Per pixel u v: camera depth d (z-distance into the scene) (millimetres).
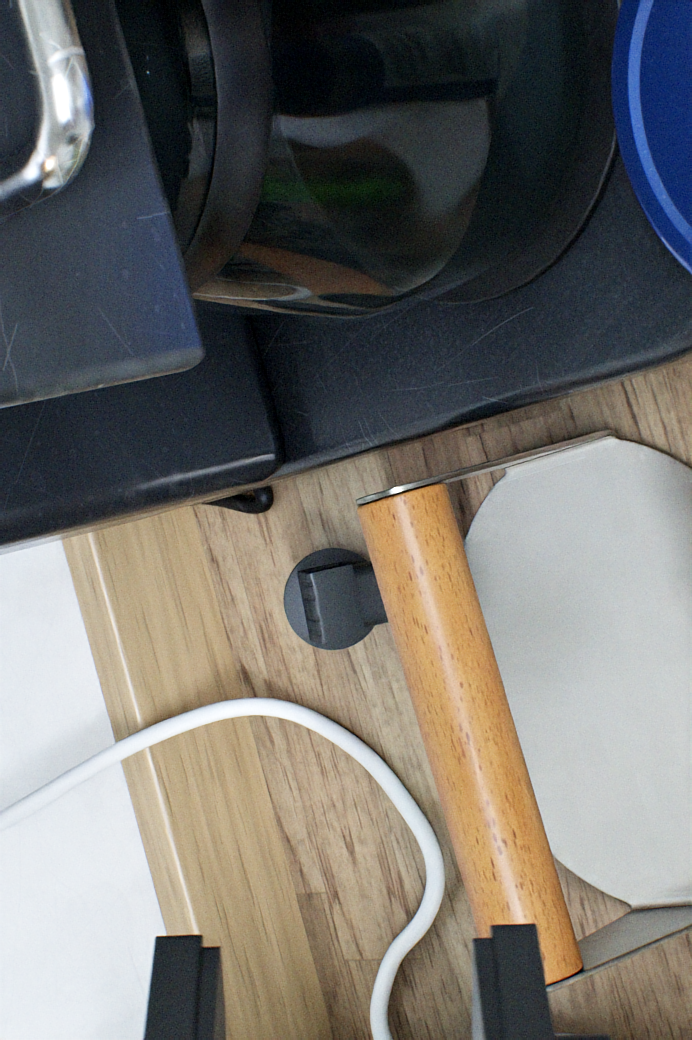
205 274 499
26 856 735
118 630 750
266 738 772
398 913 737
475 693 584
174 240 414
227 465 641
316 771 755
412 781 718
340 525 720
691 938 640
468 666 584
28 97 398
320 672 742
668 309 541
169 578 766
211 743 766
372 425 630
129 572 756
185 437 632
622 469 621
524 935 239
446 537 587
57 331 394
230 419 643
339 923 762
